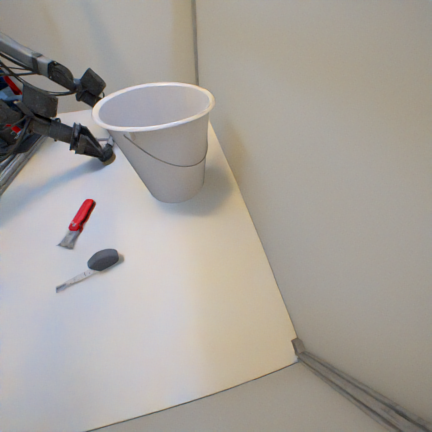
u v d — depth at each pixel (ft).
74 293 1.008
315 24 0.447
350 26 0.358
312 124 0.558
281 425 0.491
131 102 1.144
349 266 0.506
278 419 0.517
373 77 0.340
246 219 1.427
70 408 0.689
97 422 0.669
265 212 1.123
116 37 2.085
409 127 0.298
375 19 0.308
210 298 1.044
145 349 0.859
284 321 0.970
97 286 1.045
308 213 0.678
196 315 0.980
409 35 0.266
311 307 0.747
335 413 0.476
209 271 1.152
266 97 0.815
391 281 0.381
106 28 1.978
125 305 0.989
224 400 0.691
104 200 1.497
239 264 1.189
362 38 0.341
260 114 0.917
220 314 0.989
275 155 0.855
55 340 0.847
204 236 1.316
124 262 1.157
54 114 1.245
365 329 0.470
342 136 0.453
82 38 1.993
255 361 0.846
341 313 0.563
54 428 0.644
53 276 1.062
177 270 1.146
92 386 0.745
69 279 1.058
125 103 1.109
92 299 0.995
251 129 1.083
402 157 0.320
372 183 0.395
